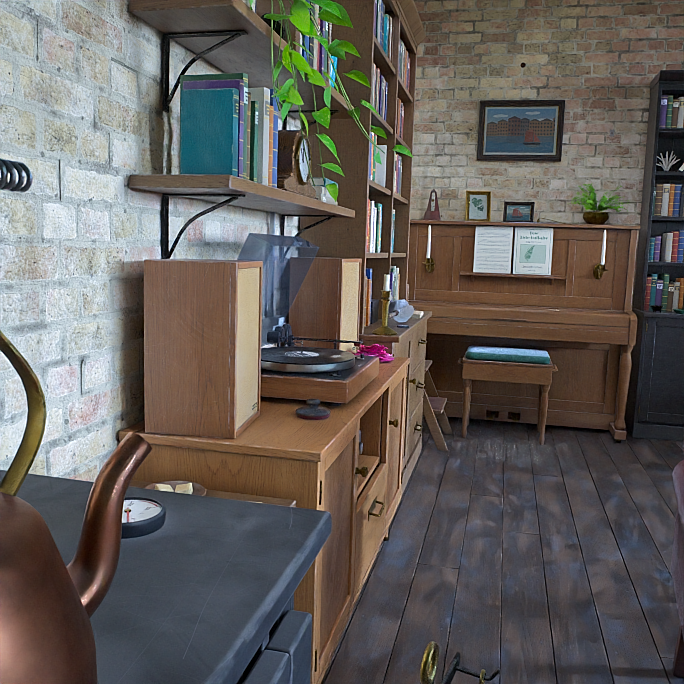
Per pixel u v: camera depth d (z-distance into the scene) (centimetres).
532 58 455.3
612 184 453.5
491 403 453.5
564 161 458.7
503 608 218.0
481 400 454.8
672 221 440.5
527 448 400.9
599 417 437.8
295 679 55.6
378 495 214.5
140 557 52.5
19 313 115.0
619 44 442.0
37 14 114.0
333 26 254.0
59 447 127.8
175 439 143.9
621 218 454.8
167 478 146.1
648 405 428.4
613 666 187.8
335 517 160.1
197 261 139.9
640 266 441.6
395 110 310.0
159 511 58.7
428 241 434.5
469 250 445.8
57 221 123.6
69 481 68.5
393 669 184.2
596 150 453.3
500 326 421.9
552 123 455.9
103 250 138.0
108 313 141.6
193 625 43.3
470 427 445.5
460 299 450.4
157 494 65.9
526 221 455.7
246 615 44.7
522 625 208.1
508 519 292.3
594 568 247.9
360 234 261.2
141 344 155.6
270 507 63.6
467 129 470.8
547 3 449.0
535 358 403.6
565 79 452.2
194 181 141.2
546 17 450.2
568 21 447.3
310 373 180.8
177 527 58.4
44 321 121.9
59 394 127.2
